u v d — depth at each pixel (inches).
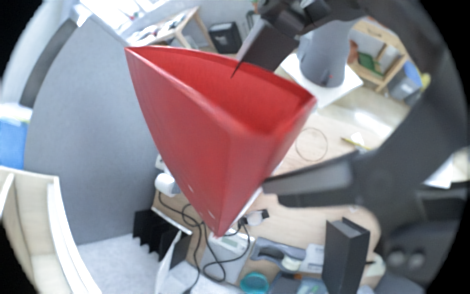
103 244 10.27
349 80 17.84
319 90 19.46
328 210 11.77
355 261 5.50
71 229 6.62
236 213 2.66
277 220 13.28
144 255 12.89
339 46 11.18
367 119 37.89
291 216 12.93
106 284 5.52
